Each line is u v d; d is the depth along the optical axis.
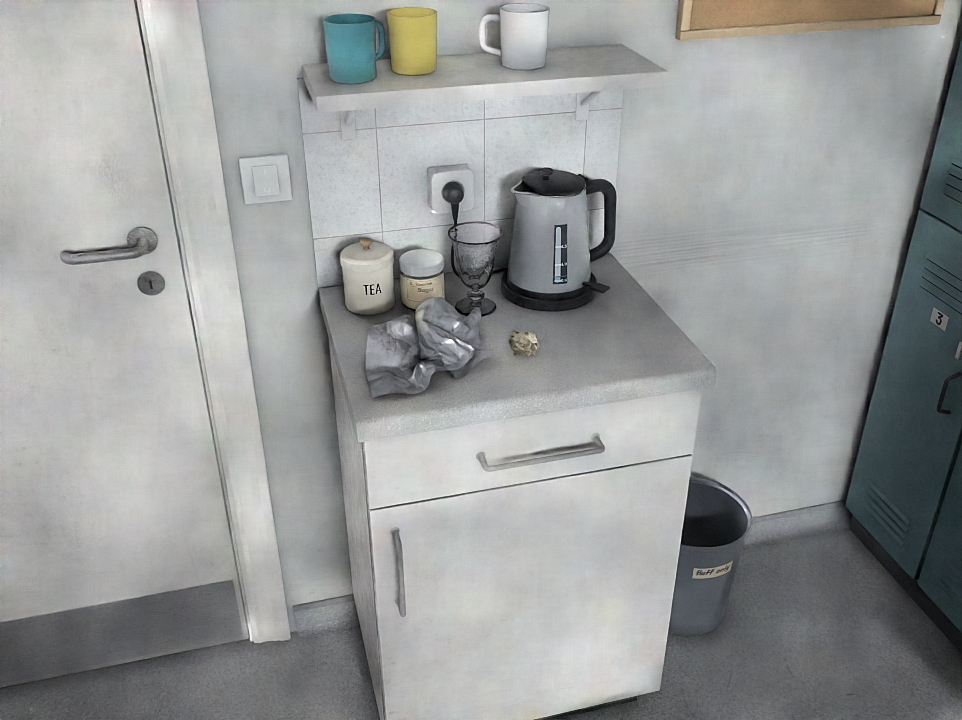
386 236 1.822
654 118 1.860
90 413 1.850
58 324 1.744
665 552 1.801
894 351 2.250
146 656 2.193
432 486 1.572
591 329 1.697
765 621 2.310
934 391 2.135
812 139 1.979
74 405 1.833
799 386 2.319
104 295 1.740
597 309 1.762
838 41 1.882
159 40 1.542
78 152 1.604
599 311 1.755
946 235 2.032
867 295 2.231
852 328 2.270
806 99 1.928
